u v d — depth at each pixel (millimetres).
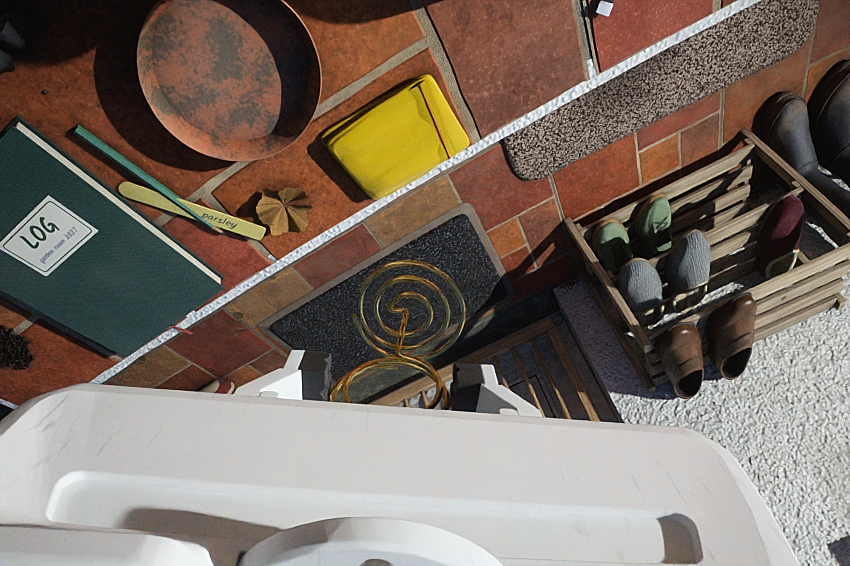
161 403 133
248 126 377
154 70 328
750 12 949
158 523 102
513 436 134
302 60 346
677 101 1095
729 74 1060
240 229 446
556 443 133
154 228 428
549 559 103
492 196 1225
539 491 117
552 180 1224
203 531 101
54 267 419
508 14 352
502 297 1531
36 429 117
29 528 83
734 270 1268
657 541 109
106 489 108
